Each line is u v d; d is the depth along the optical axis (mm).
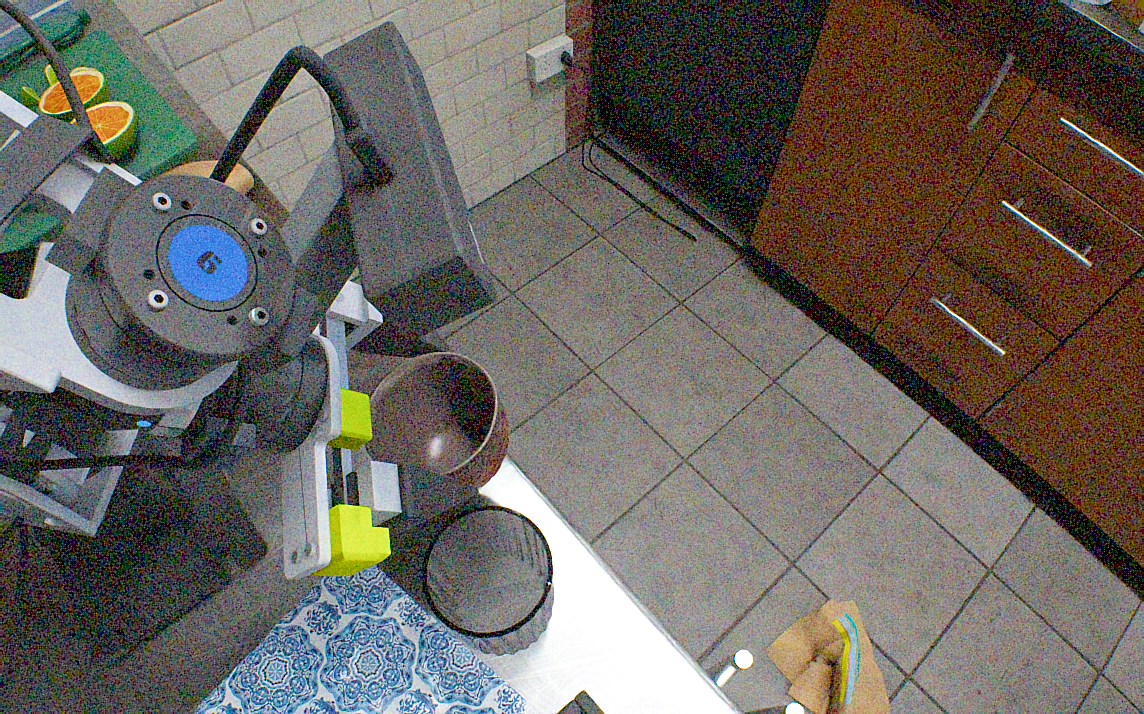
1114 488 1156
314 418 274
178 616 400
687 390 1517
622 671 389
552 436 1455
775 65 1274
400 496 285
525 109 1686
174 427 240
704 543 1334
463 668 387
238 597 408
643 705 379
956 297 1220
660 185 1858
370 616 403
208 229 183
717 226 1715
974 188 1061
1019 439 1287
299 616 401
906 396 1512
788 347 1581
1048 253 1019
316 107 1271
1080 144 879
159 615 391
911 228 1212
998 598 1272
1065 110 869
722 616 1261
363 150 176
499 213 1798
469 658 390
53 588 406
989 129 980
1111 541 1307
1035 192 979
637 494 1388
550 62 1576
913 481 1404
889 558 1318
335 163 207
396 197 183
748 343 1585
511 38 1491
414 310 179
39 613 397
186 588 400
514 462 527
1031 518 1357
